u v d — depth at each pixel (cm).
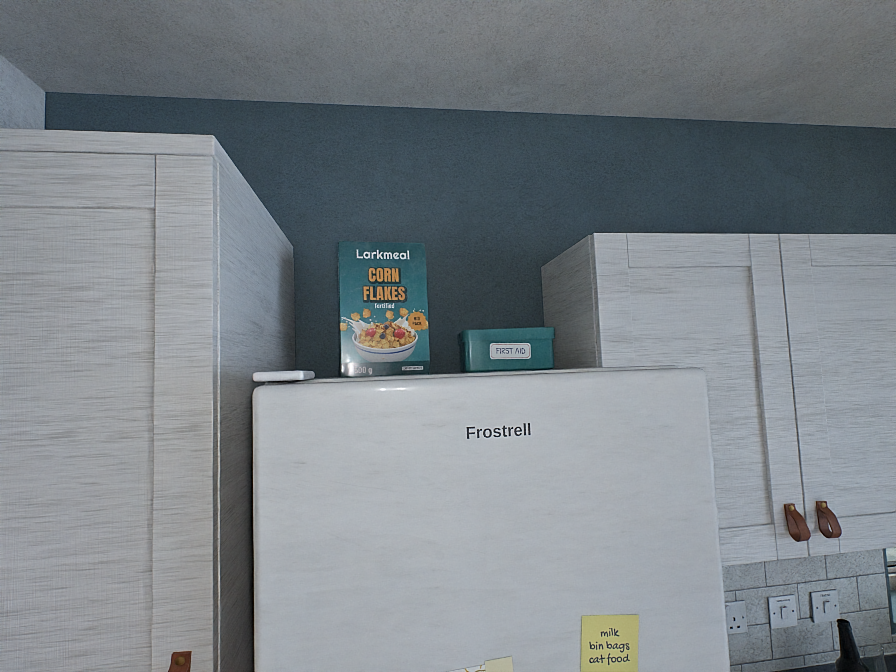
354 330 97.2
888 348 108.0
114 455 60.8
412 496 56.2
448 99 126.8
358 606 54.3
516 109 133.0
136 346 62.2
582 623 57.8
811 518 100.7
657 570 59.7
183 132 120.7
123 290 62.5
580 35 104.3
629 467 60.3
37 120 113.5
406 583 55.3
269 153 123.4
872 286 108.7
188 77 113.4
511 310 129.3
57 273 61.6
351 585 54.4
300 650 53.0
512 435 58.5
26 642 57.7
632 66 115.8
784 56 114.3
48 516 59.2
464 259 128.6
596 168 136.4
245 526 74.3
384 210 126.5
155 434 60.9
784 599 132.1
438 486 56.7
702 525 61.1
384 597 54.8
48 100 116.7
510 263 130.4
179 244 63.2
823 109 139.5
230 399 68.8
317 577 53.9
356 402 56.1
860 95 132.7
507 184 132.1
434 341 125.6
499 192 131.6
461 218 129.4
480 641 55.9
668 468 61.1
